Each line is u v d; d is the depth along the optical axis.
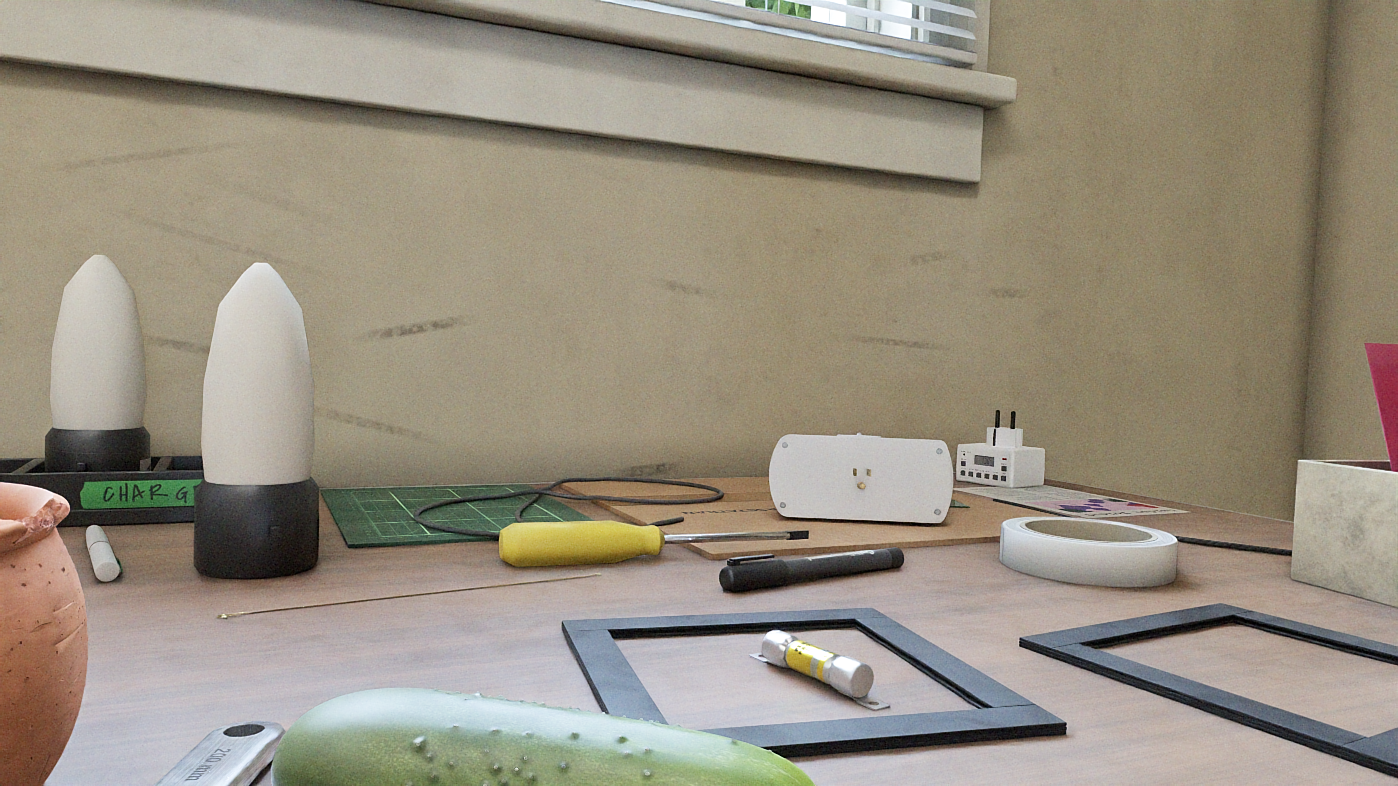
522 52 0.898
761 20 0.959
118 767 0.297
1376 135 1.323
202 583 0.518
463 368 0.908
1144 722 0.363
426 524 0.680
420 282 0.888
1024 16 1.156
